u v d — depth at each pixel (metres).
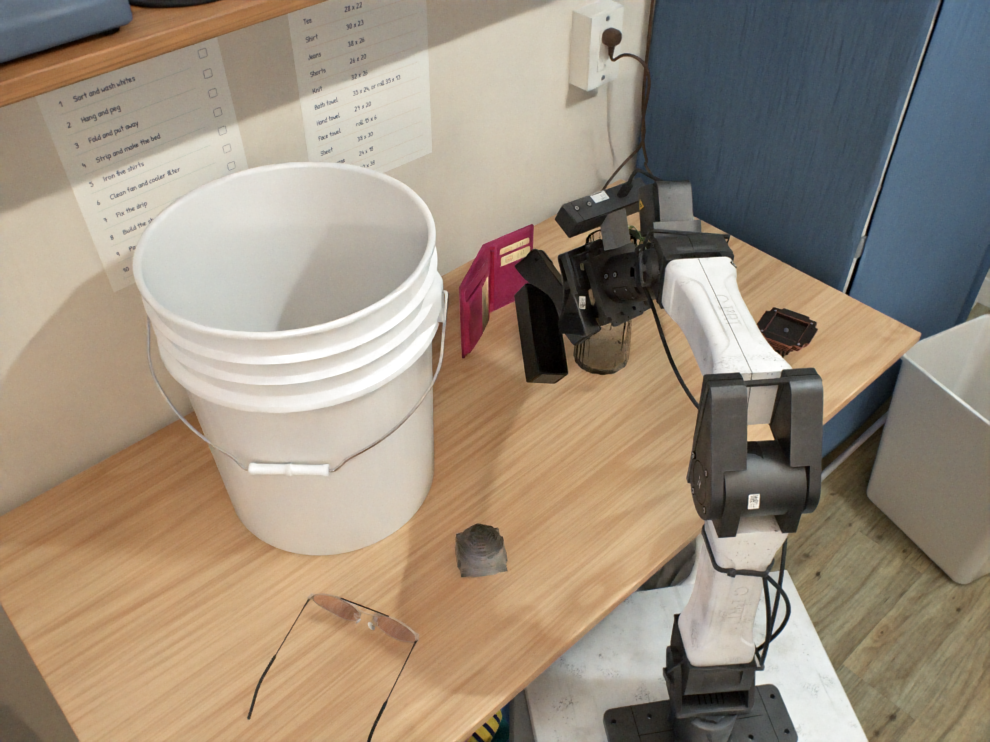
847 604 1.854
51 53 0.746
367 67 1.189
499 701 0.939
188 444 1.208
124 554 1.080
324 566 1.063
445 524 1.105
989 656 1.765
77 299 1.075
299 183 1.036
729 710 0.912
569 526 1.100
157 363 1.203
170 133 1.047
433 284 0.938
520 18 1.333
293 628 1.004
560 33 1.407
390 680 0.957
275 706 0.938
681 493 1.134
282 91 1.121
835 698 1.006
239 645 0.990
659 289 0.897
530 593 1.032
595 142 1.612
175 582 1.050
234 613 1.019
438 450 1.193
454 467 1.171
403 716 0.928
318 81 1.149
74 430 1.168
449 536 1.092
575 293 1.041
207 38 0.806
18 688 1.333
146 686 0.957
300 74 1.125
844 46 1.293
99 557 1.078
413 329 0.903
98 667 0.974
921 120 1.342
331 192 1.042
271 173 1.022
